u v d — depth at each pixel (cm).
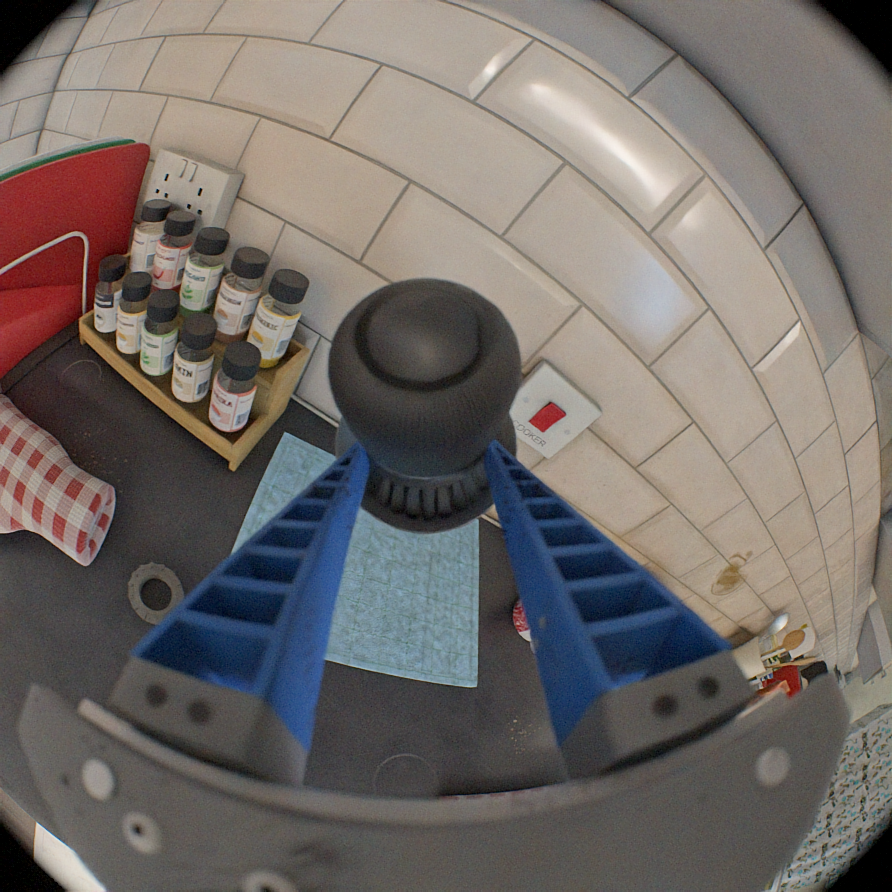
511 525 10.6
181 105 19.0
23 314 16.0
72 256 19.8
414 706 29.4
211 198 25.9
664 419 36.9
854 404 26.4
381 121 22.8
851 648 91.0
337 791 19.7
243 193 28.2
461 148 24.0
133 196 23.6
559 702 5.6
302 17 13.2
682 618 5.5
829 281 19.7
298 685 5.4
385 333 9.8
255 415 36.1
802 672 86.9
